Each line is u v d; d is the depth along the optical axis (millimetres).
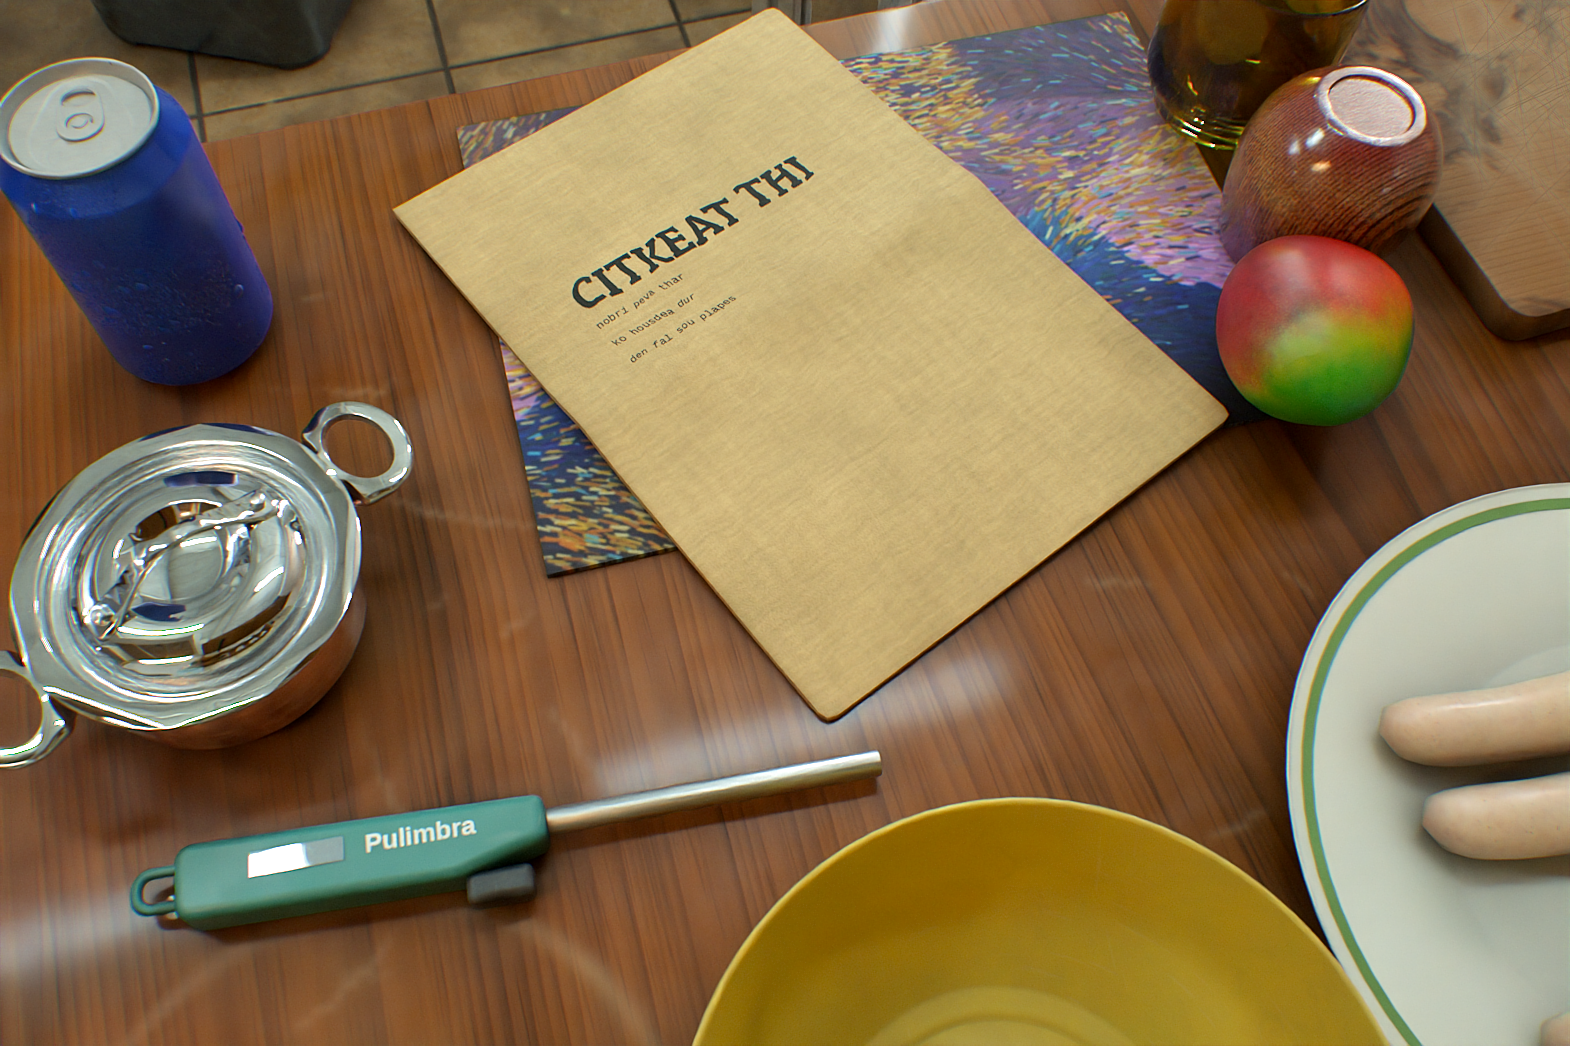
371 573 530
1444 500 555
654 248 600
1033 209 620
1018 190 625
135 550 473
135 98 486
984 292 592
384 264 602
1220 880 411
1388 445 567
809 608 521
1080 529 539
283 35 1859
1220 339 542
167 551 455
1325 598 533
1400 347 518
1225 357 539
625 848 481
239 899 451
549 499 544
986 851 432
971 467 550
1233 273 547
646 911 471
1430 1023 442
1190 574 537
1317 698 492
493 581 530
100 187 469
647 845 482
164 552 455
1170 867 419
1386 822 478
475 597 526
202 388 569
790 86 648
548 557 532
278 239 607
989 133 641
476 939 466
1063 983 452
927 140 633
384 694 507
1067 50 668
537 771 494
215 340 546
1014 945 450
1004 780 496
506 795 490
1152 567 538
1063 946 449
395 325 586
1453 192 609
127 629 457
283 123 1875
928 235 604
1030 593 531
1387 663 504
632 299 587
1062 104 651
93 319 530
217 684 460
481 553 535
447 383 573
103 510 492
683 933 468
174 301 519
